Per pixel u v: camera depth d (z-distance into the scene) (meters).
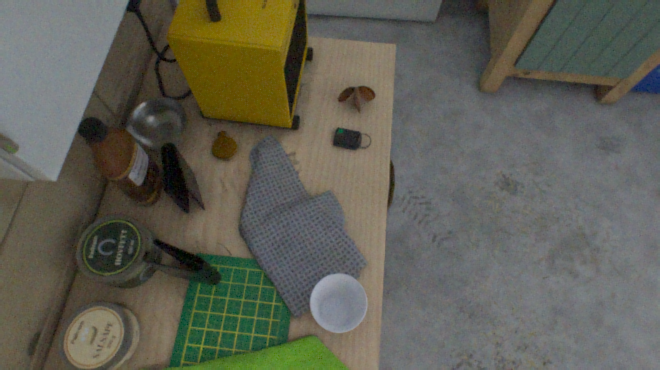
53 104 0.304
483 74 1.862
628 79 1.711
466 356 1.447
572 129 1.816
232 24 0.610
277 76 0.648
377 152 0.793
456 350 1.454
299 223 0.716
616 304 1.522
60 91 0.310
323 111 0.829
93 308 0.632
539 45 1.572
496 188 1.701
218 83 0.688
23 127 0.278
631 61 1.596
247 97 0.714
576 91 1.896
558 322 1.495
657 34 1.465
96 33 0.346
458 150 1.769
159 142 0.794
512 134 1.803
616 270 1.571
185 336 0.656
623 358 1.449
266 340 0.655
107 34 0.361
